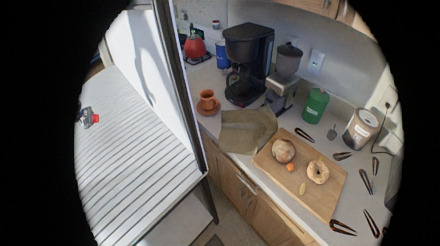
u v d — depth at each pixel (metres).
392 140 0.641
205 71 1.106
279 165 0.612
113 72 1.325
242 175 0.798
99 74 1.334
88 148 0.768
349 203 0.538
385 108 0.602
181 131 0.689
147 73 0.627
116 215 0.568
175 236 1.062
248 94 0.863
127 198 0.615
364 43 0.567
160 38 0.304
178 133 0.755
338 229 0.481
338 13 0.388
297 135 0.741
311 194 0.540
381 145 0.703
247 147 0.688
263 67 0.790
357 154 0.678
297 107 0.872
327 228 0.488
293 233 0.685
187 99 0.424
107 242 0.498
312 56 0.763
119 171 0.691
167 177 0.684
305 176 0.584
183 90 0.402
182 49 1.395
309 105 0.737
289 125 0.782
